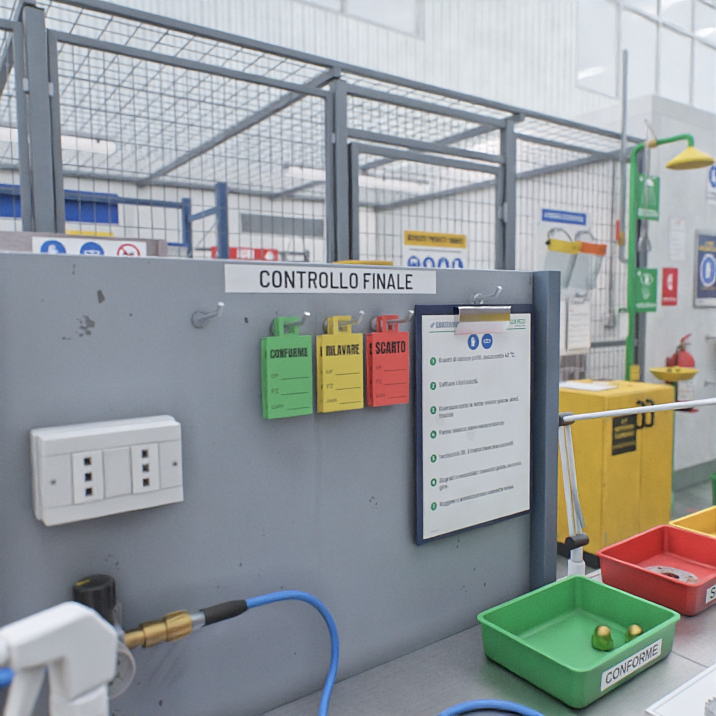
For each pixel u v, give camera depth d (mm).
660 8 9327
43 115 2104
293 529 741
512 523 963
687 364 4225
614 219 4357
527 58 7734
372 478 804
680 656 840
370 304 787
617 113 4298
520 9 7616
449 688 774
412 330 828
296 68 5943
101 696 420
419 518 834
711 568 1109
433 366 833
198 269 658
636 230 4124
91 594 568
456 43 7072
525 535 982
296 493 741
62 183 2162
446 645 872
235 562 701
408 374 788
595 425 3173
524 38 7694
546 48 7921
